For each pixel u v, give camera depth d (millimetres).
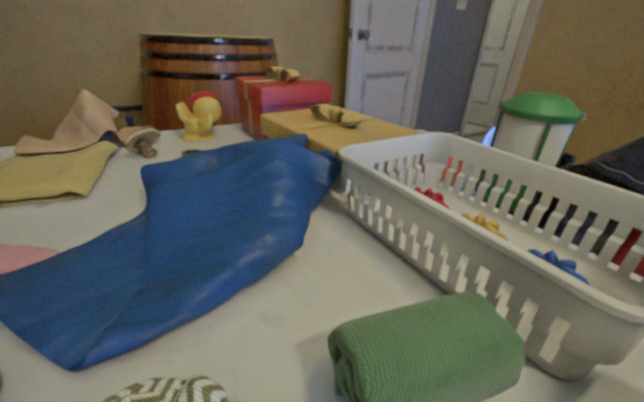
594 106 1556
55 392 169
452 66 2752
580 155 1651
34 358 186
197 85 1086
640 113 1420
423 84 2663
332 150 350
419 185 403
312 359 192
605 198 262
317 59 2071
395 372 132
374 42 2013
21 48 1349
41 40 1370
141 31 1535
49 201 348
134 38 1532
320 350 198
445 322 153
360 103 2142
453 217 205
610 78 1481
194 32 1651
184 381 175
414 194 232
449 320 154
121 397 164
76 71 1473
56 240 288
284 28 1879
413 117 2663
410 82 2419
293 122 447
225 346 198
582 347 159
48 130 1511
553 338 210
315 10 1929
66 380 175
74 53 1443
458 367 138
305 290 244
